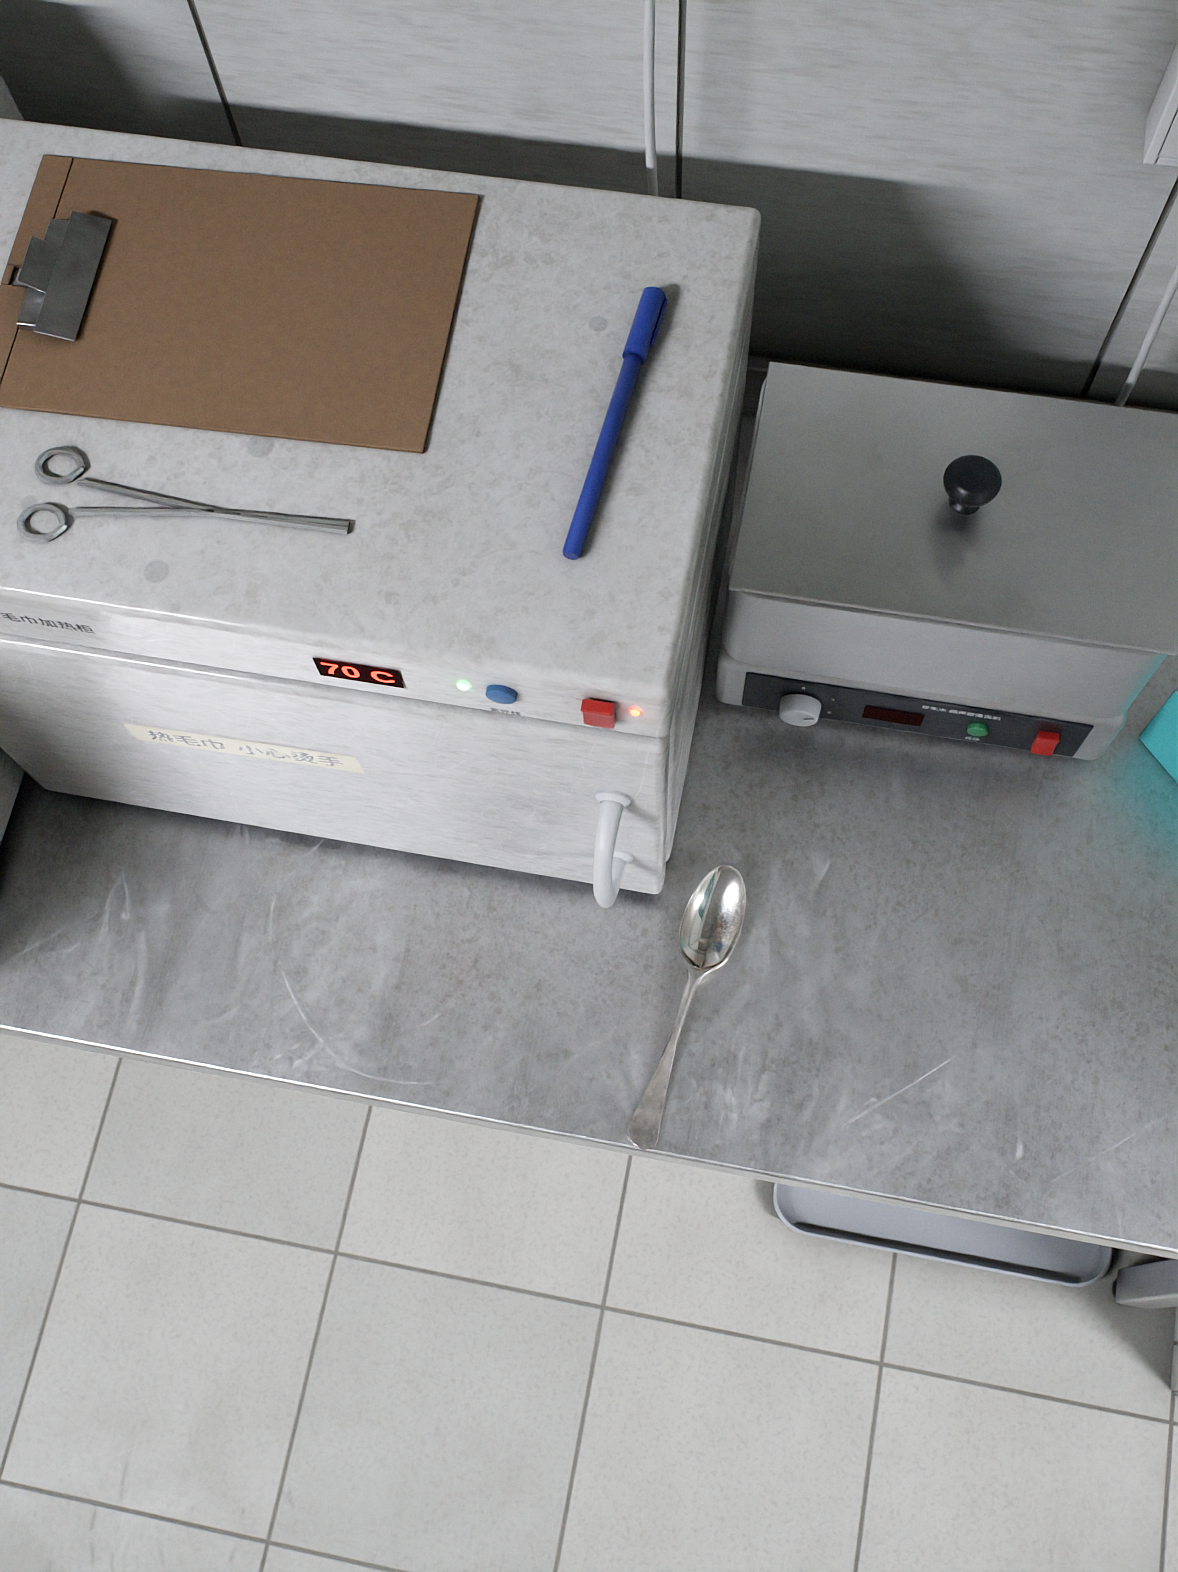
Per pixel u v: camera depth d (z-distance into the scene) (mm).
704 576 904
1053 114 918
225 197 879
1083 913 1084
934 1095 1049
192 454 827
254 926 1115
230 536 809
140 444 831
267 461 823
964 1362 1689
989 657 984
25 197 890
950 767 1125
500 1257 1752
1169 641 939
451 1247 1759
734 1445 1674
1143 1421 1659
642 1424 1686
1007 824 1109
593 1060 1069
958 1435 1665
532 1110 1060
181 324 852
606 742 832
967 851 1104
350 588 796
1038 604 952
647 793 892
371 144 1054
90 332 853
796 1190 1755
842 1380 1689
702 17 902
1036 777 1119
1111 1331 1691
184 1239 1778
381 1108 1815
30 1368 1741
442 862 1123
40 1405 1727
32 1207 1799
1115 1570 1614
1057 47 874
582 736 832
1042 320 1089
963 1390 1679
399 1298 1743
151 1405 1720
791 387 1013
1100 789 1113
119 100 1061
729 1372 1699
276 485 818
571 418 822
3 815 1123
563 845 1018
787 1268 1731
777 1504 1653
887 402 1005
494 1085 1067
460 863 1122
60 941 1119
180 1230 1781
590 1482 1670
